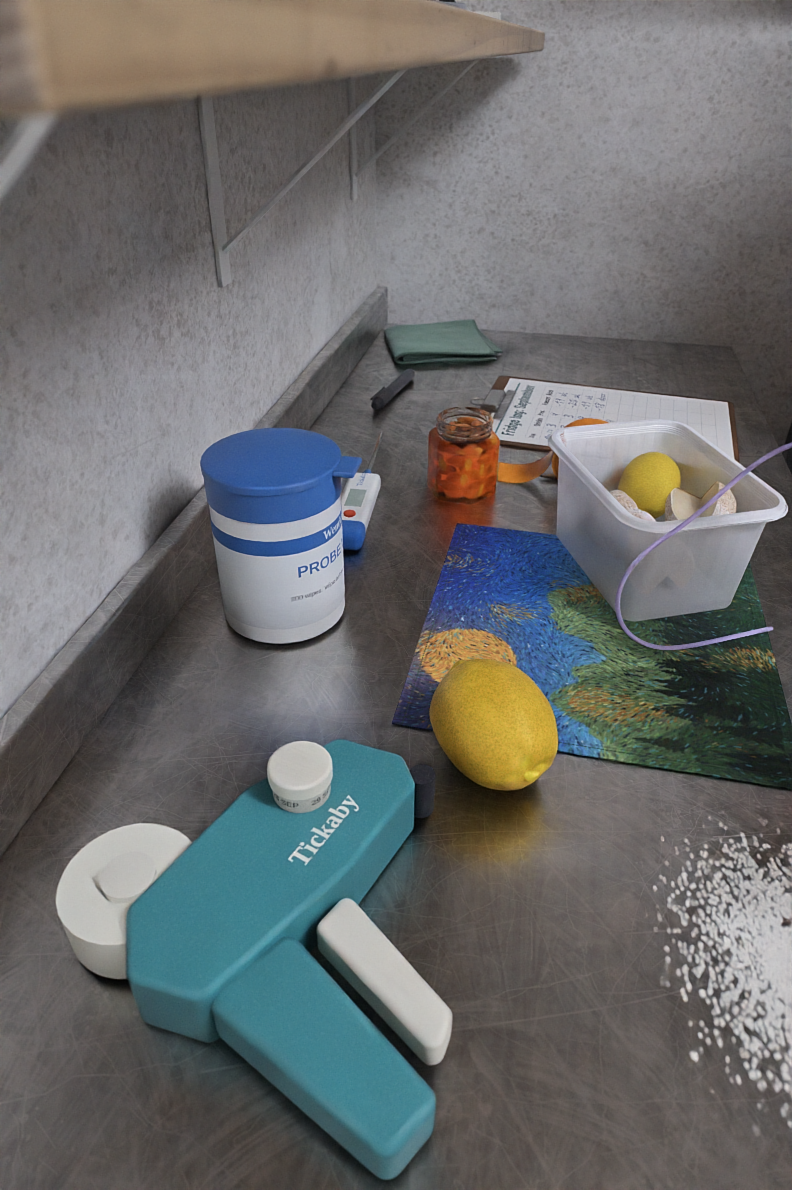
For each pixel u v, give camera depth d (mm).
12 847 468
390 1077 331
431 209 1251
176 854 421
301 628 618
